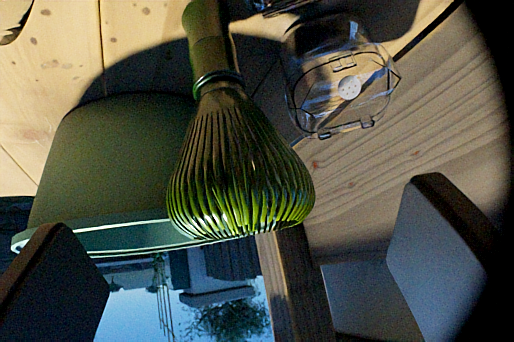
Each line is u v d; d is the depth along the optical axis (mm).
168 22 146
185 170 89
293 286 371
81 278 67
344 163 326
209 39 122
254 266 936
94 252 300
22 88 173
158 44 161
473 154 186
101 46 156
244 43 170
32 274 51
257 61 188
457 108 197
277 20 156
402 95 248
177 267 1506
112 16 136
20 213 3351
